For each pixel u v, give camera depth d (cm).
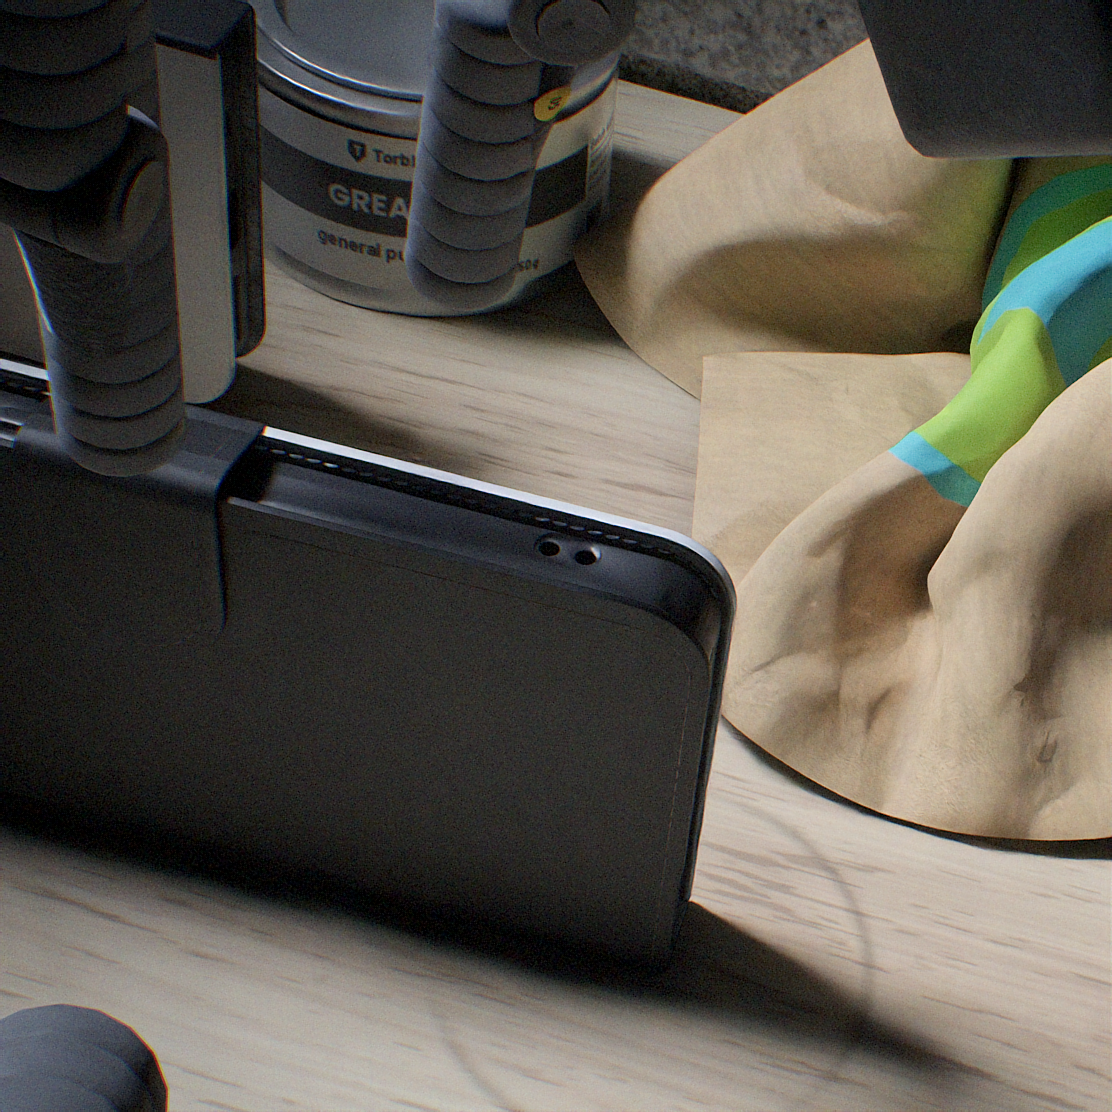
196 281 39.0
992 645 36.6
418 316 44.5
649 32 51.2
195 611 29.6
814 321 45.4
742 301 44.9
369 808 32.4
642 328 44.8
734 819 36.7
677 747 30.1
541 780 31.2
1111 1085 34.3
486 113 23.3
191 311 39.5
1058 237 42.9
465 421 42.5
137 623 30.0
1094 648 38.0
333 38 42.6
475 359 43.9
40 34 17.4
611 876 32.5
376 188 42.2
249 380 42.2
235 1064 31.7
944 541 38.3
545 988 33.6
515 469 41.8
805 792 37.4
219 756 32.1
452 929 34.1
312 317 43.9
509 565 28.8
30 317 40.4
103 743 32.4
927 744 37.3
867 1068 33.7
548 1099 32.3
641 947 33.7
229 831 33.4
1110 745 37.8
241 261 39.8
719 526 40.1
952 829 37.1
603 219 46.9
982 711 36.7
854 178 42.3
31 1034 13.1
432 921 34.1
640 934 33.5
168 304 21.7
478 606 28.7
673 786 30.7
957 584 36.8
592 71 43.1
